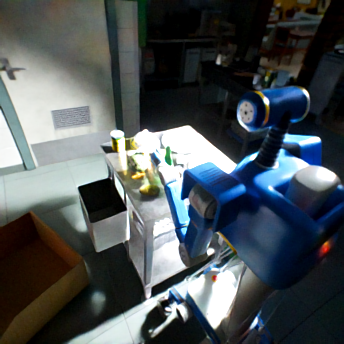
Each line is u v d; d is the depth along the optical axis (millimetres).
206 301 1388
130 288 1739
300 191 682
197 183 780
